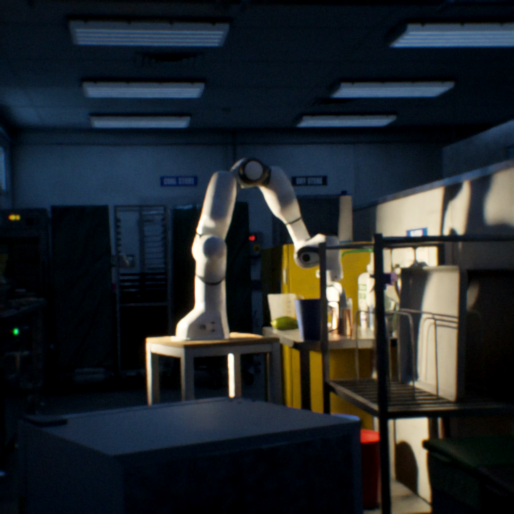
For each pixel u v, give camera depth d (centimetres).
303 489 163.6
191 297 929.2
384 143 1305.5
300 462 163.3
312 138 1291.1
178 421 175.1
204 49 818.2
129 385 957.5
